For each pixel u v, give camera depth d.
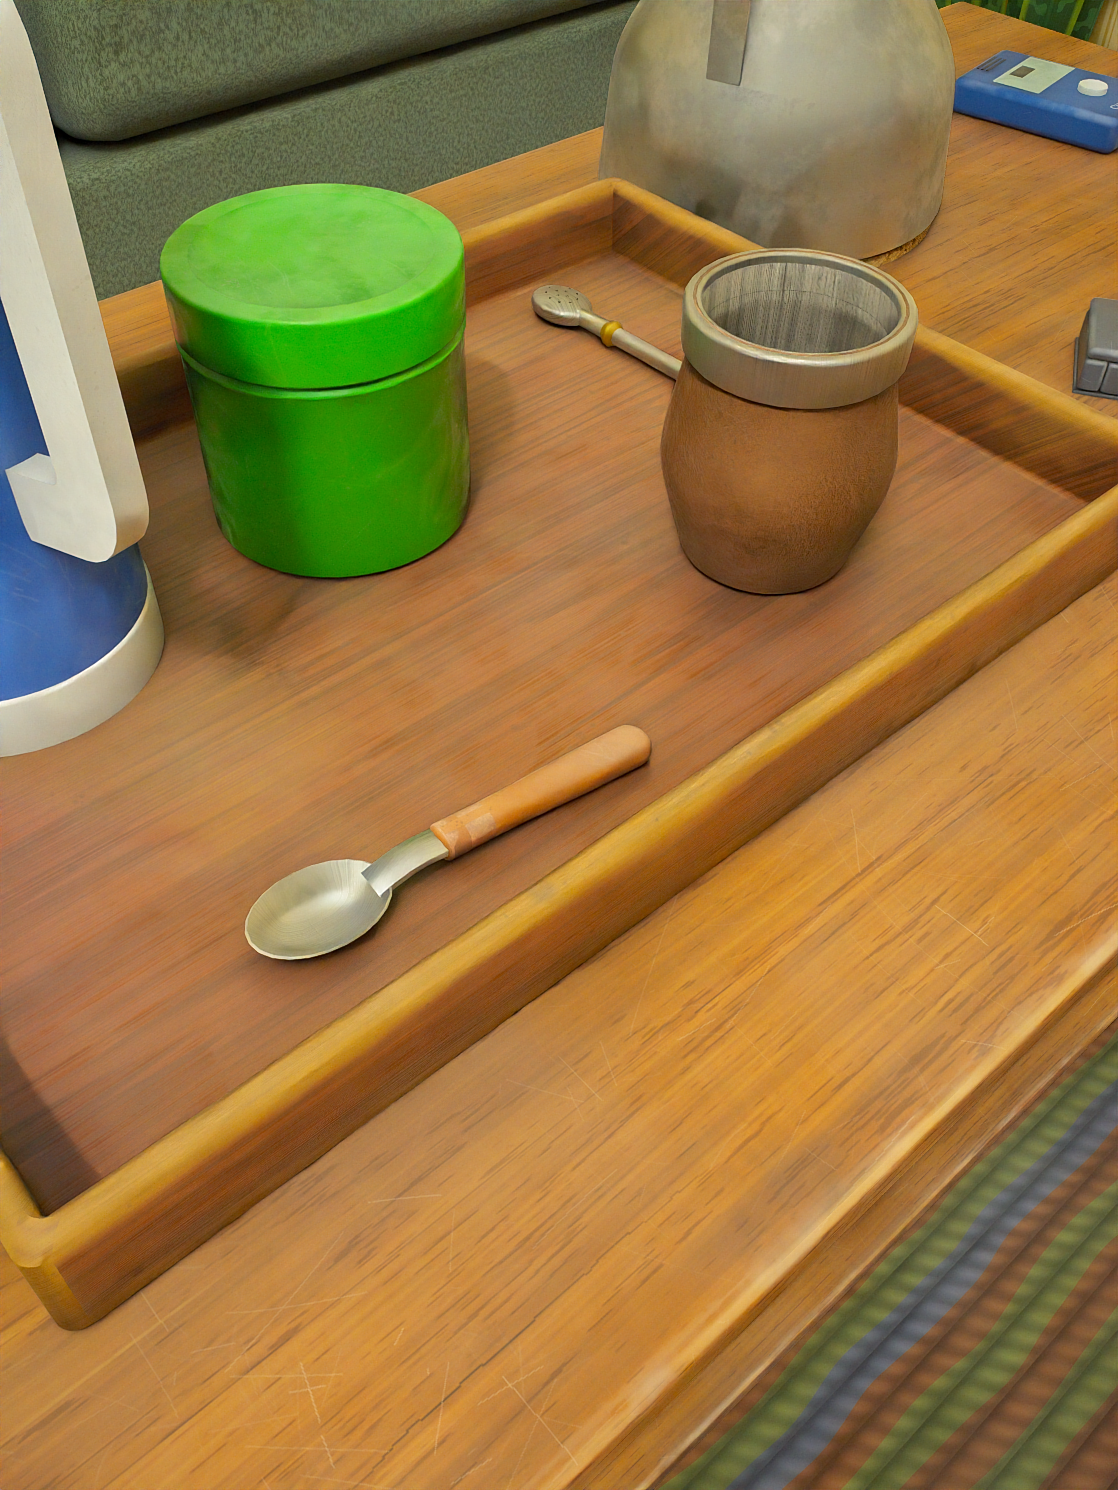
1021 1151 0.799
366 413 0.421
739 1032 0.350
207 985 0.351
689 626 0.452
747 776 0.365
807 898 0.380
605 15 1.349
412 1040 0.320
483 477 0.510
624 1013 0.353
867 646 0.446
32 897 0.370
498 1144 0.327
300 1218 0.314
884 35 0.582
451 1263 0.307
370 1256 0.307
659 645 0.445
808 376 0.392
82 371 0.295
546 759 0.409
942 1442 0.687
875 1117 0.333
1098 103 0.739
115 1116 0.324
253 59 1.104
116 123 1.065
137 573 0.416
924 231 0.661
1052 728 0.429
